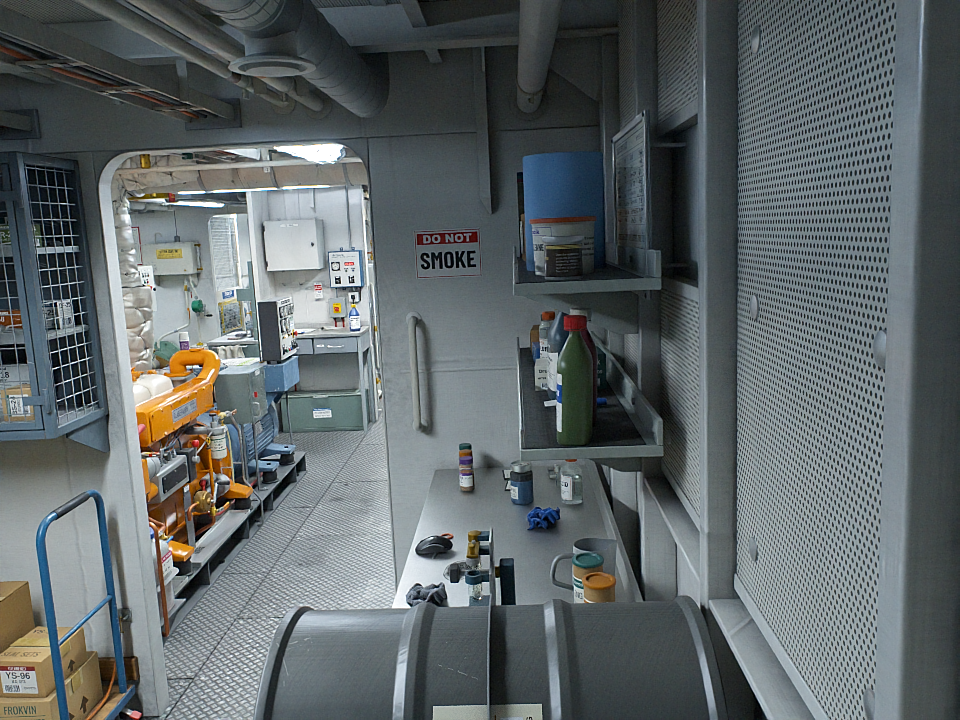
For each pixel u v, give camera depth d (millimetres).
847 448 708
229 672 3188
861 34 647
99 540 2811
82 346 2694
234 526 4315
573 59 2073
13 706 2448
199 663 3266
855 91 663
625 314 1620
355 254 6981
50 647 2383
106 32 2102
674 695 983
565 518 2199
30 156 2345
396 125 2556
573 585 1722
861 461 680
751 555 1006
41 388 2385
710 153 1021
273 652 1052
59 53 1567
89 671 2681
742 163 992
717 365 1063
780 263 866
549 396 1792
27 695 2465
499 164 2564
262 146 2613
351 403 6988
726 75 1005
